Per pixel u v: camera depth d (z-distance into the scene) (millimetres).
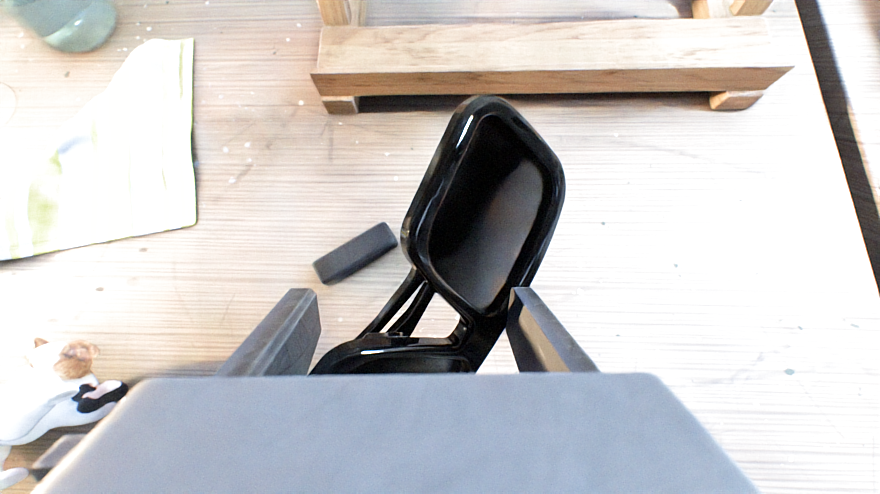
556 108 312
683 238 279
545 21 335
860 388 247
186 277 290
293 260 289
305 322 109
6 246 295
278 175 309
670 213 284
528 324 106
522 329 112
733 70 264
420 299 135
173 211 303
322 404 54
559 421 52
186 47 346
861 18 320
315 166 309
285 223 297
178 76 338
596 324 266
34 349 251
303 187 305
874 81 304
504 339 266
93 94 339
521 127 113
